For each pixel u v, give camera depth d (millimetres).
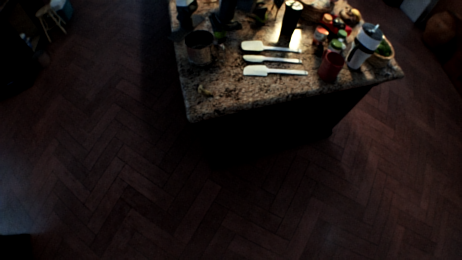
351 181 1548
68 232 1299
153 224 1388
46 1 2732
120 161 1568
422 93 1982
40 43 2053
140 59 2001
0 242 919
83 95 1818
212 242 1357
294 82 783
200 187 1514
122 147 1616
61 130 1657
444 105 1936
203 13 946
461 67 1913
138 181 1511
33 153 1546
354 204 1471
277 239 1372
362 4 2679
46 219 1317
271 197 1497
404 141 1707
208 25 906
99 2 2524
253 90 761
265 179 1551
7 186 1386
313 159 1621
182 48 842
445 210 1407
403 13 2759
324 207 1466
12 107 1753
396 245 1313
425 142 1710
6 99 1800
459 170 1578
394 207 1449
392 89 1965
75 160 1548
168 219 1409
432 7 2296
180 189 1502
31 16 1830
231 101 740
